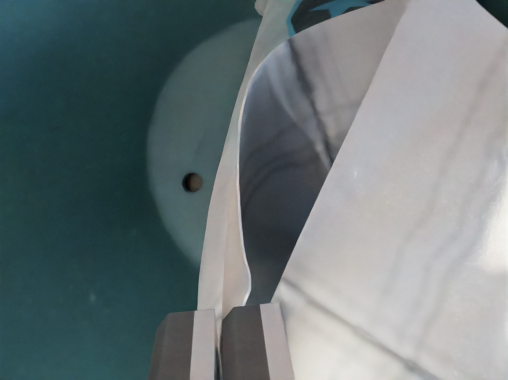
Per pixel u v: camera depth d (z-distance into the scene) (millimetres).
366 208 156
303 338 157
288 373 121
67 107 297
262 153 193
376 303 153
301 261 159
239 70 303
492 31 152
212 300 225
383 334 151
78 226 302
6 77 281
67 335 286
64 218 299
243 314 145
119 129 309
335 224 158
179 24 299
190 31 302
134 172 314
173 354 131
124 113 308
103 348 288
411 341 150
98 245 304
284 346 130
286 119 191
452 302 149
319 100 189
